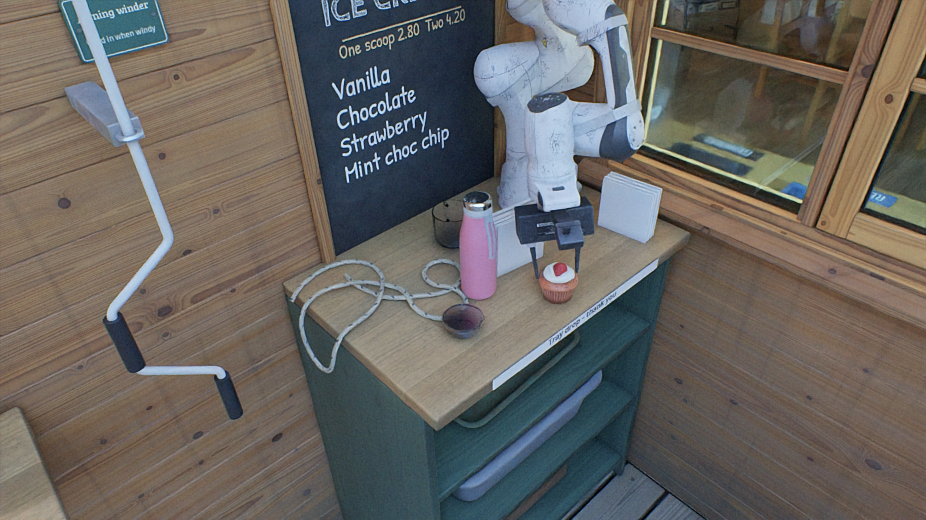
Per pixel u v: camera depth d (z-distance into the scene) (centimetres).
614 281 127.9
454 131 146.8
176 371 99.9
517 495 153.7
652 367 176.4
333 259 137.5
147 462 130.1
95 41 72.2
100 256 104.7
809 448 147.9
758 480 164.6
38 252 97.8
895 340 121.5
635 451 199.1
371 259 137.5
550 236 116.8
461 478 126.4
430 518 125.6
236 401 110.5
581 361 150.2
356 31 117.5
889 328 121.4
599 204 151.1
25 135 89.7
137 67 95.7
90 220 101.0
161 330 118.6
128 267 108.8
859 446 137.6
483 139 154.9
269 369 141.8
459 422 134.8
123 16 90.8
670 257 147.7
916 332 117.9
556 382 145.3
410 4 123.0
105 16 89.3
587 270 131.1
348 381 127.2
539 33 128.1
